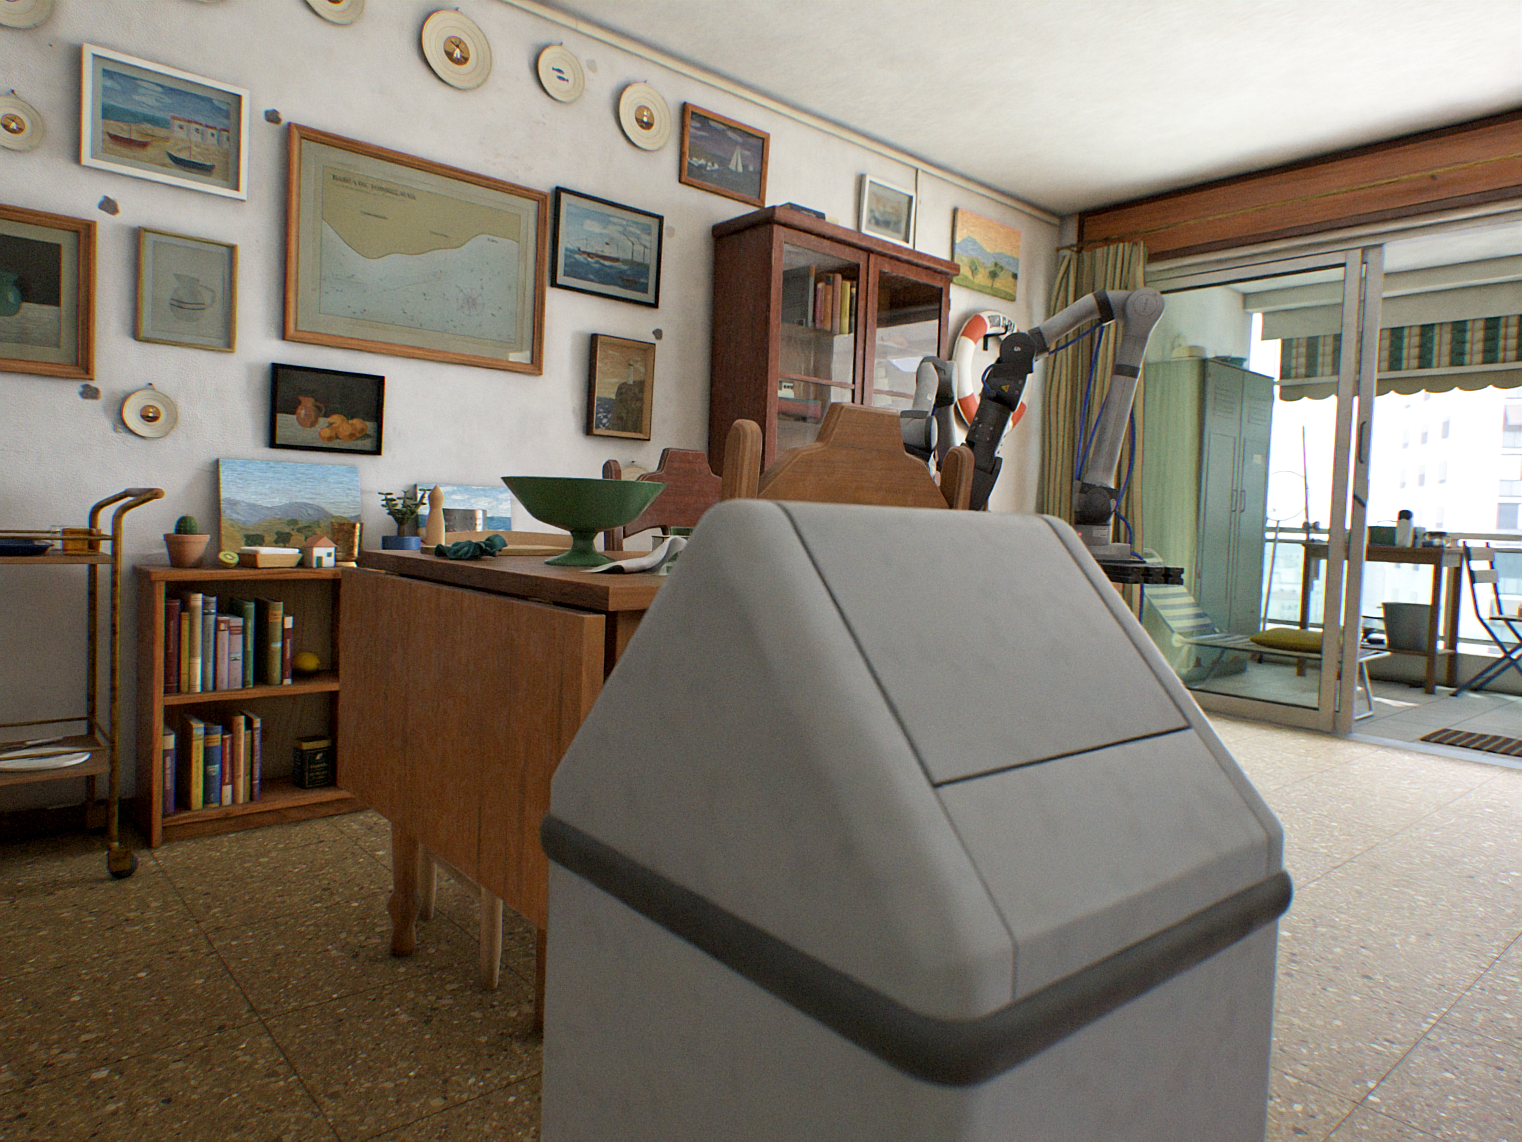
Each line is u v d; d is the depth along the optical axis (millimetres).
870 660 509
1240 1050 596
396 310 2851
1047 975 453
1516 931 2117
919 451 1834
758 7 3091
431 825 1471
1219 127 3874
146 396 2452
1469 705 5032
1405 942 2037
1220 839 574
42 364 2307
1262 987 612
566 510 1491
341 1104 1357
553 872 674
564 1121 661
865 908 448
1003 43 3263
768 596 511
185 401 2519
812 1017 471
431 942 1868
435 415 2954
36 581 2336
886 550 583
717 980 532
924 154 4274
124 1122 1301
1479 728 4418
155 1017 1564
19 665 2323
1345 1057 1578
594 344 3259
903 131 4031
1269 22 3066
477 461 3050
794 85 3640
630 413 3395
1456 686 5663
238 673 2442
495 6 3006
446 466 2985
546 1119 681
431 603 1472
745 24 3201
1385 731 4268
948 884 437
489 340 3045
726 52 3400
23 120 2265
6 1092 1356
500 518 3071
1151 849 532
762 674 504
